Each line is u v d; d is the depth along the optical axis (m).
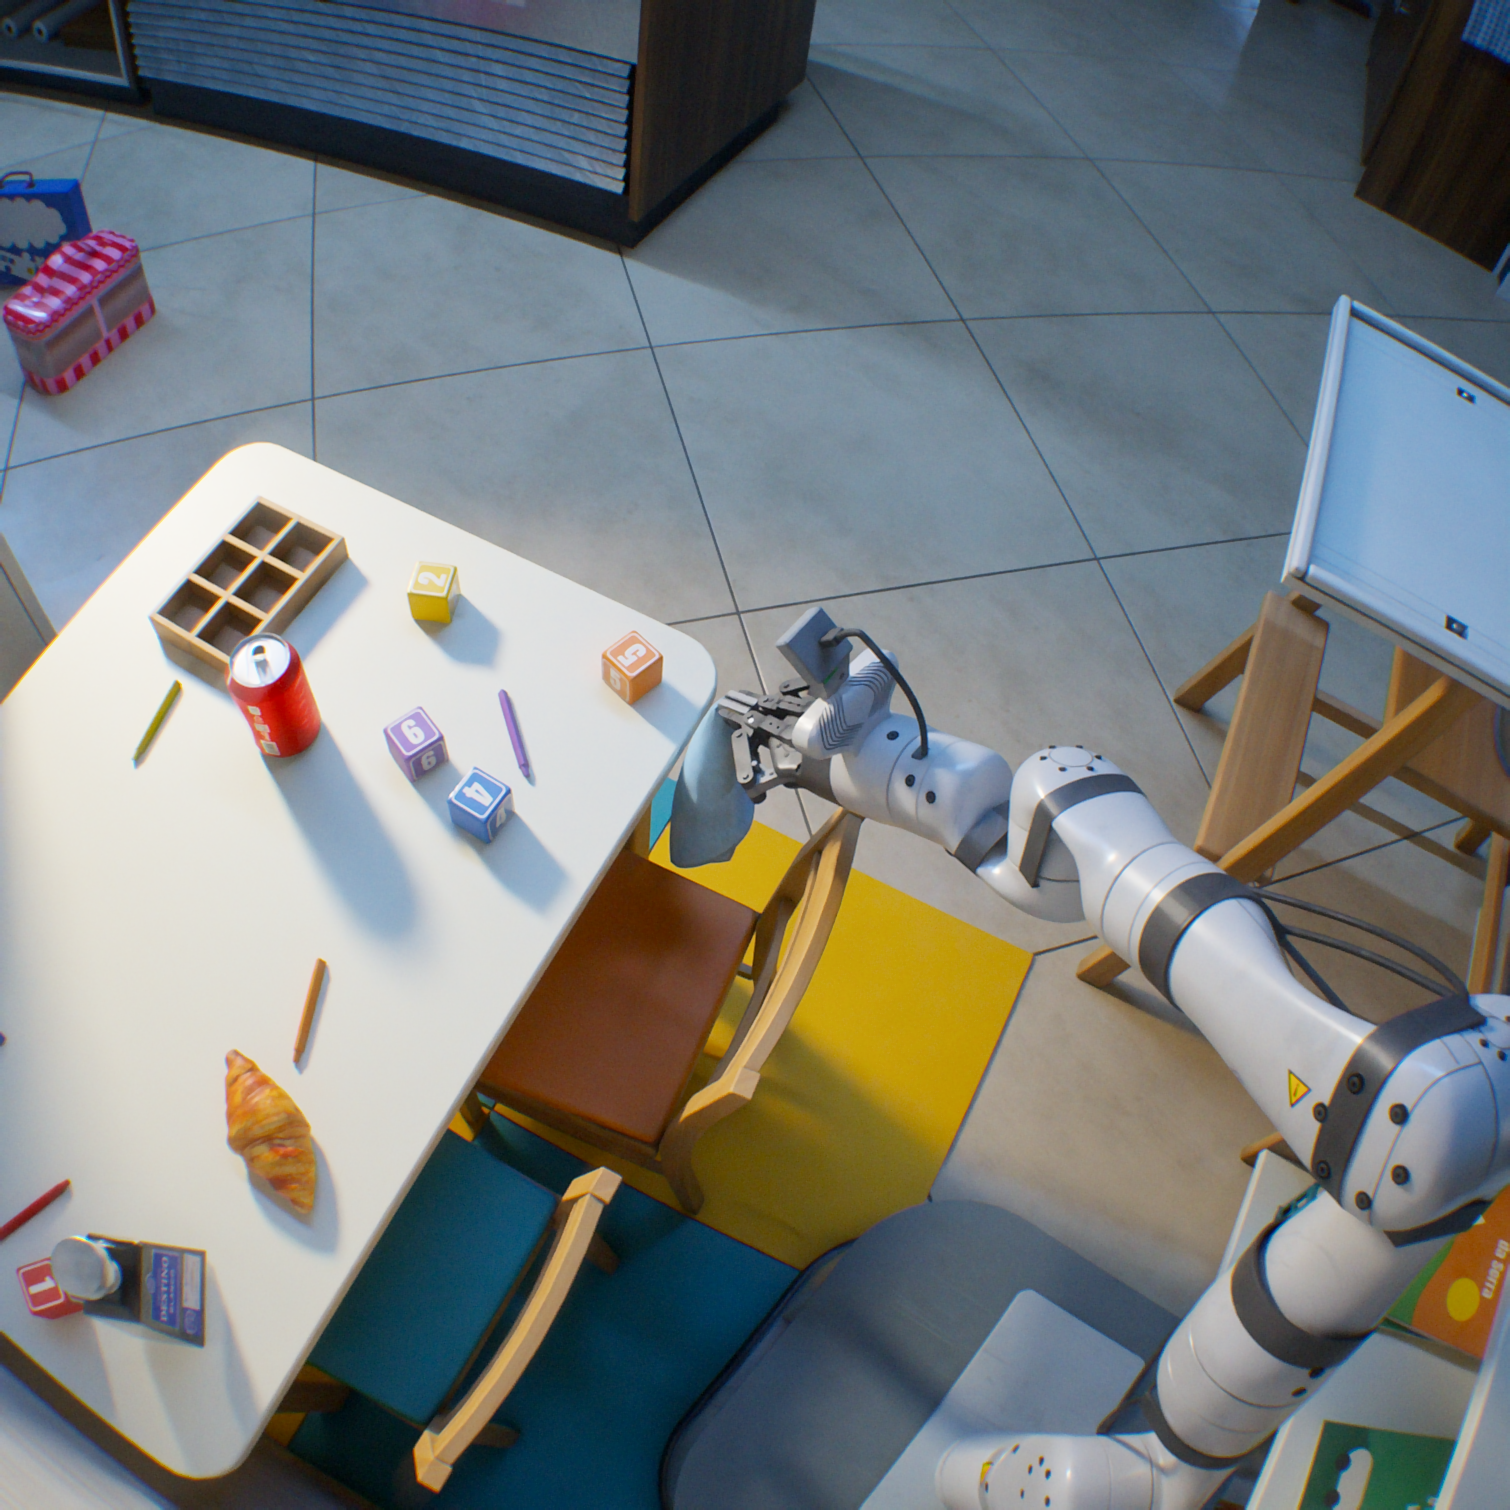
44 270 1.750
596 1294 1.229
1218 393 2.173
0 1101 0.789
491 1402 0.675
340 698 1.029
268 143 2.353
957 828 0.743
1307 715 1.368
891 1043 1.429
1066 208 2.466
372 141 2.239
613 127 1.946
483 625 1.086
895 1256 1.011
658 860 1.528
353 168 2.304
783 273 2.202
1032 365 2.136
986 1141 1.377
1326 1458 0.845
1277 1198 1.289
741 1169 1.328
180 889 0.914
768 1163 1.335
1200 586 1.890
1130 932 0.596
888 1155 1.353
